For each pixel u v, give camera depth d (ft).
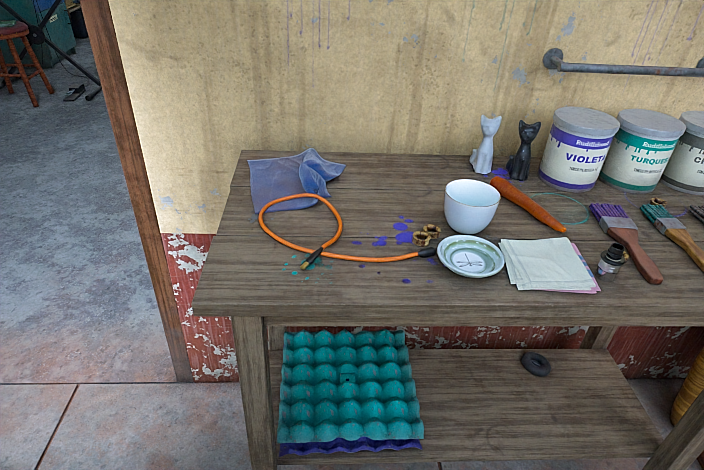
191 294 4.034
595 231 2.607
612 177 3.008
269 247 2.334
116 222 6.845
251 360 2.395
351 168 3.064
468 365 3.960
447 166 3.158
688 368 4.966
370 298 2.072
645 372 4.970
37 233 6.536
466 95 3.141
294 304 2.022
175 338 4.333
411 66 3.013
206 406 4.480
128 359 4.878
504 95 3.153
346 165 3.095
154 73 2.960
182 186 3.430
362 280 2.167
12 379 4.612
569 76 3.100
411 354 4.025
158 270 3.866
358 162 3.139
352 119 3.198
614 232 2.527
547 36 2.947
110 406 4.428
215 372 4.634
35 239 6.424
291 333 3.861
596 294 2.171
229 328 4.292
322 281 2.147
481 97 3.154
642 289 2.218
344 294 2.084
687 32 2.974
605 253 2.236
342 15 2.819
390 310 2.069
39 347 4.944
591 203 2.763
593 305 2.115
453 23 2.876
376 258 2.270
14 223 6.698
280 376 3.772
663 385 4.958
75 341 5.033
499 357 4.048
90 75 11.028
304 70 2.995
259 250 2.310
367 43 2.919
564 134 2.813
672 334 4.639
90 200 7.284
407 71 3.030
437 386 3.771
